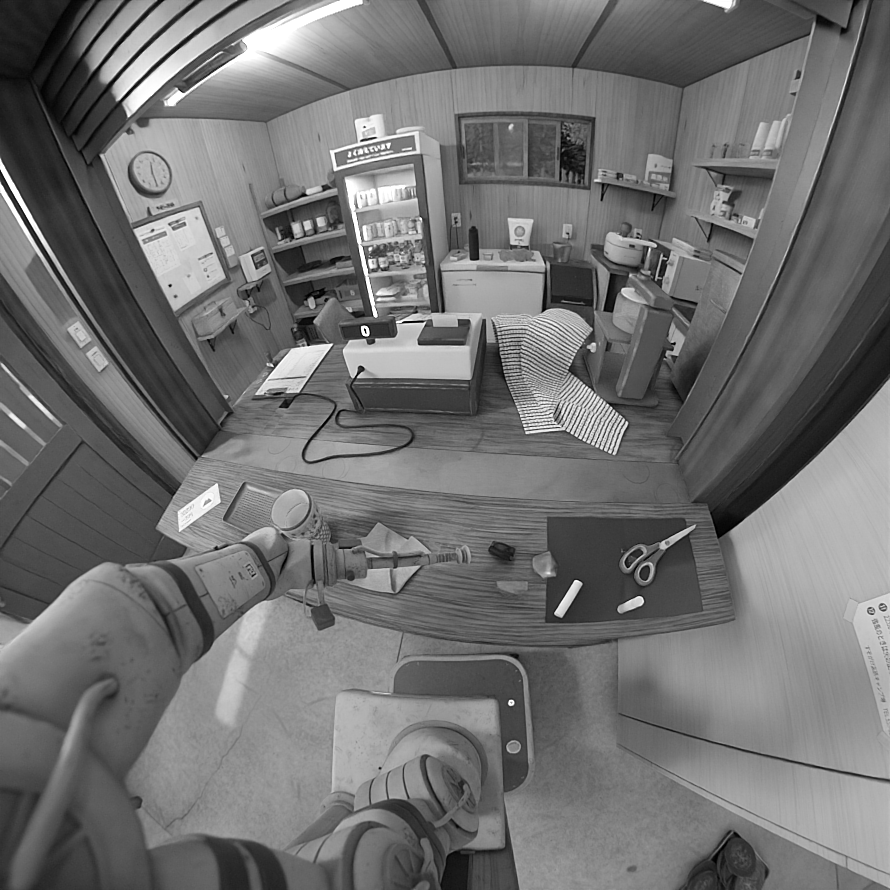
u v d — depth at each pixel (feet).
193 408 2.180
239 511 1.863
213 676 2.874
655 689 1.958
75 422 2.232
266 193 5.513
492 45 2.644
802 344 0.759
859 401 0.805
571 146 74.868
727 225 2.804
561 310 2.686
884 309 0.451
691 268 3.769
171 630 0.307
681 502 1.715
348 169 4.301
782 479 1.442
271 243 6.388
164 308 1.718
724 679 1.203
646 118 3.691
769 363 0.989
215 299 5.070
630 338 2.121
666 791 1.626
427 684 2.576
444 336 2.038
